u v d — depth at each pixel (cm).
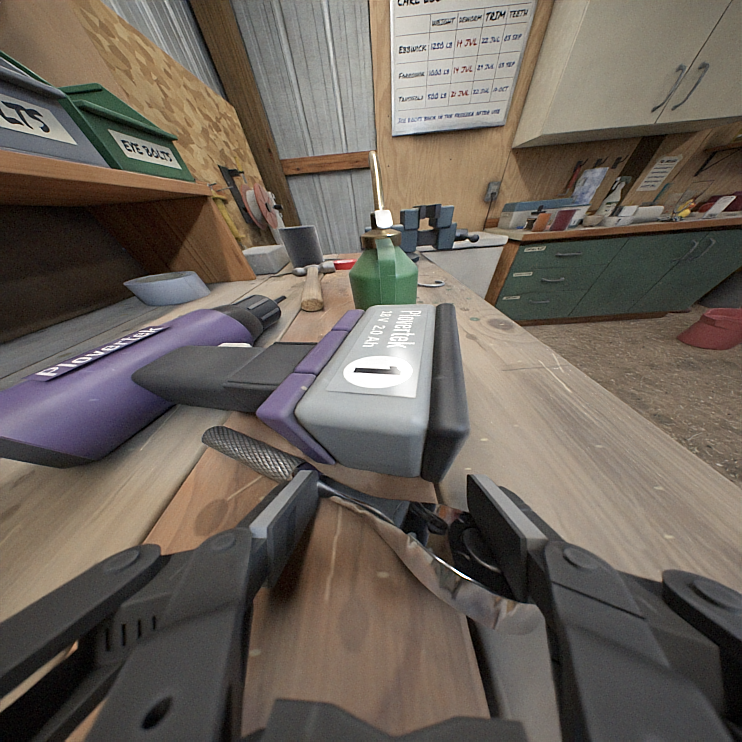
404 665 6.5
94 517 10.6
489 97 113.9
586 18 83.1
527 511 6.8
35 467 13.1
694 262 137.5
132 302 42.8
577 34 85.8
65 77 38.7
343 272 51.9
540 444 12.1
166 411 16.3
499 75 108.5
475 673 6.3
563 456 11.5
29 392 10.5
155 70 70.9
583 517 9.2
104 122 24.5
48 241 34.7
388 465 9.1
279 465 10.2
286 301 36.5
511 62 105.5
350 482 11.1
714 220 116.4
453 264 137.5
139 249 45.4
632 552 8.2
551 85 99.2
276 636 7.1
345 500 8.9
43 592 8.5
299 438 8.3
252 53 110.8
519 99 115.2
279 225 147.0
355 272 22.0
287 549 6.5
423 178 140.1
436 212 45.6
